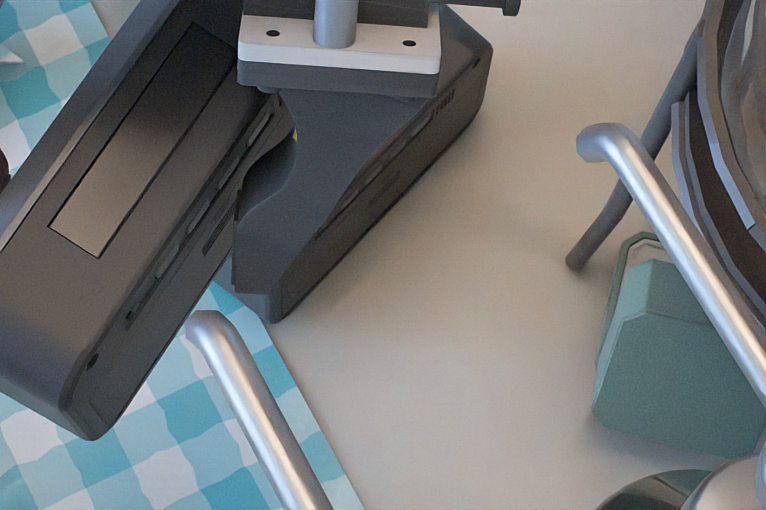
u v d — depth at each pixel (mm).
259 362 628
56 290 384
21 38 678
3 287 383
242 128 398
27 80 670
